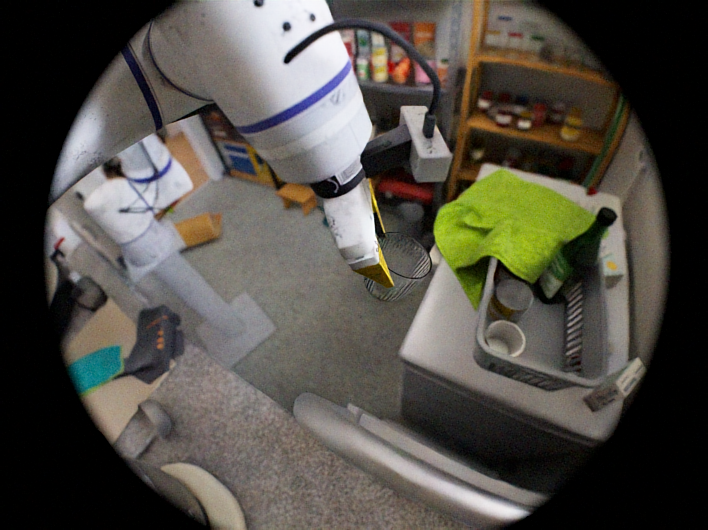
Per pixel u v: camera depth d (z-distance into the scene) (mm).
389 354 1411
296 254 1930
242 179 2647
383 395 1286
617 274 559
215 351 1504
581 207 755
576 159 1441
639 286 657
